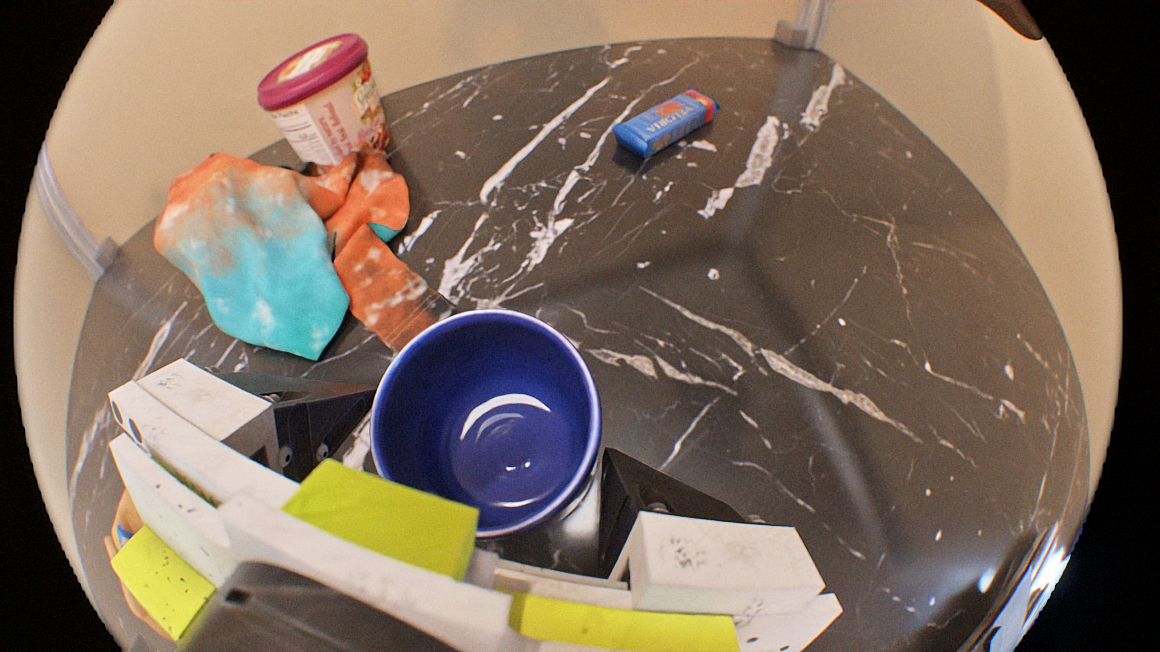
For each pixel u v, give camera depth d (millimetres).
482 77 407
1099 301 107
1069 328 179
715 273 246
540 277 251
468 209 288
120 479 174
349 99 271
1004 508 136
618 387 212
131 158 269
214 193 190
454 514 54
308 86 234
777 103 360
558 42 424
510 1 360
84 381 225
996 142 240
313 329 227
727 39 460
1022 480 141
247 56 282
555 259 258
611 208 280
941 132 324
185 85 257
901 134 345
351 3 295
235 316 217
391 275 257
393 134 356
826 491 173
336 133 285
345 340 235
